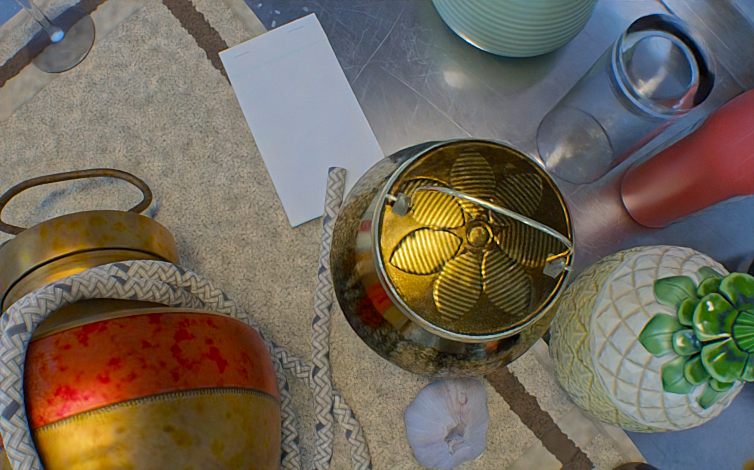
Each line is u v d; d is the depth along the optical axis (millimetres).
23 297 313
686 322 290
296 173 439
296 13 472
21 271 321
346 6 473
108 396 254
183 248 438
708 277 298
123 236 341
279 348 414
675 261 327
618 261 355
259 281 434
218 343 295
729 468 411
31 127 455
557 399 418
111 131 453
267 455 302
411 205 278
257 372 311
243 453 284
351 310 352
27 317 260
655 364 303
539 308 282
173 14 469
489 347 331
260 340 336
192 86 459
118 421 252
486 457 412
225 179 446
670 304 305
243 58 455
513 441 414
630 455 411
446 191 236
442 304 282
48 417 247
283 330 428
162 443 257
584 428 415
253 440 292
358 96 460
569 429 415
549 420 416
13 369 244
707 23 445
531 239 286
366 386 421
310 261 436
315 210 433
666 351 300
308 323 429
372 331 346
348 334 427
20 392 243
